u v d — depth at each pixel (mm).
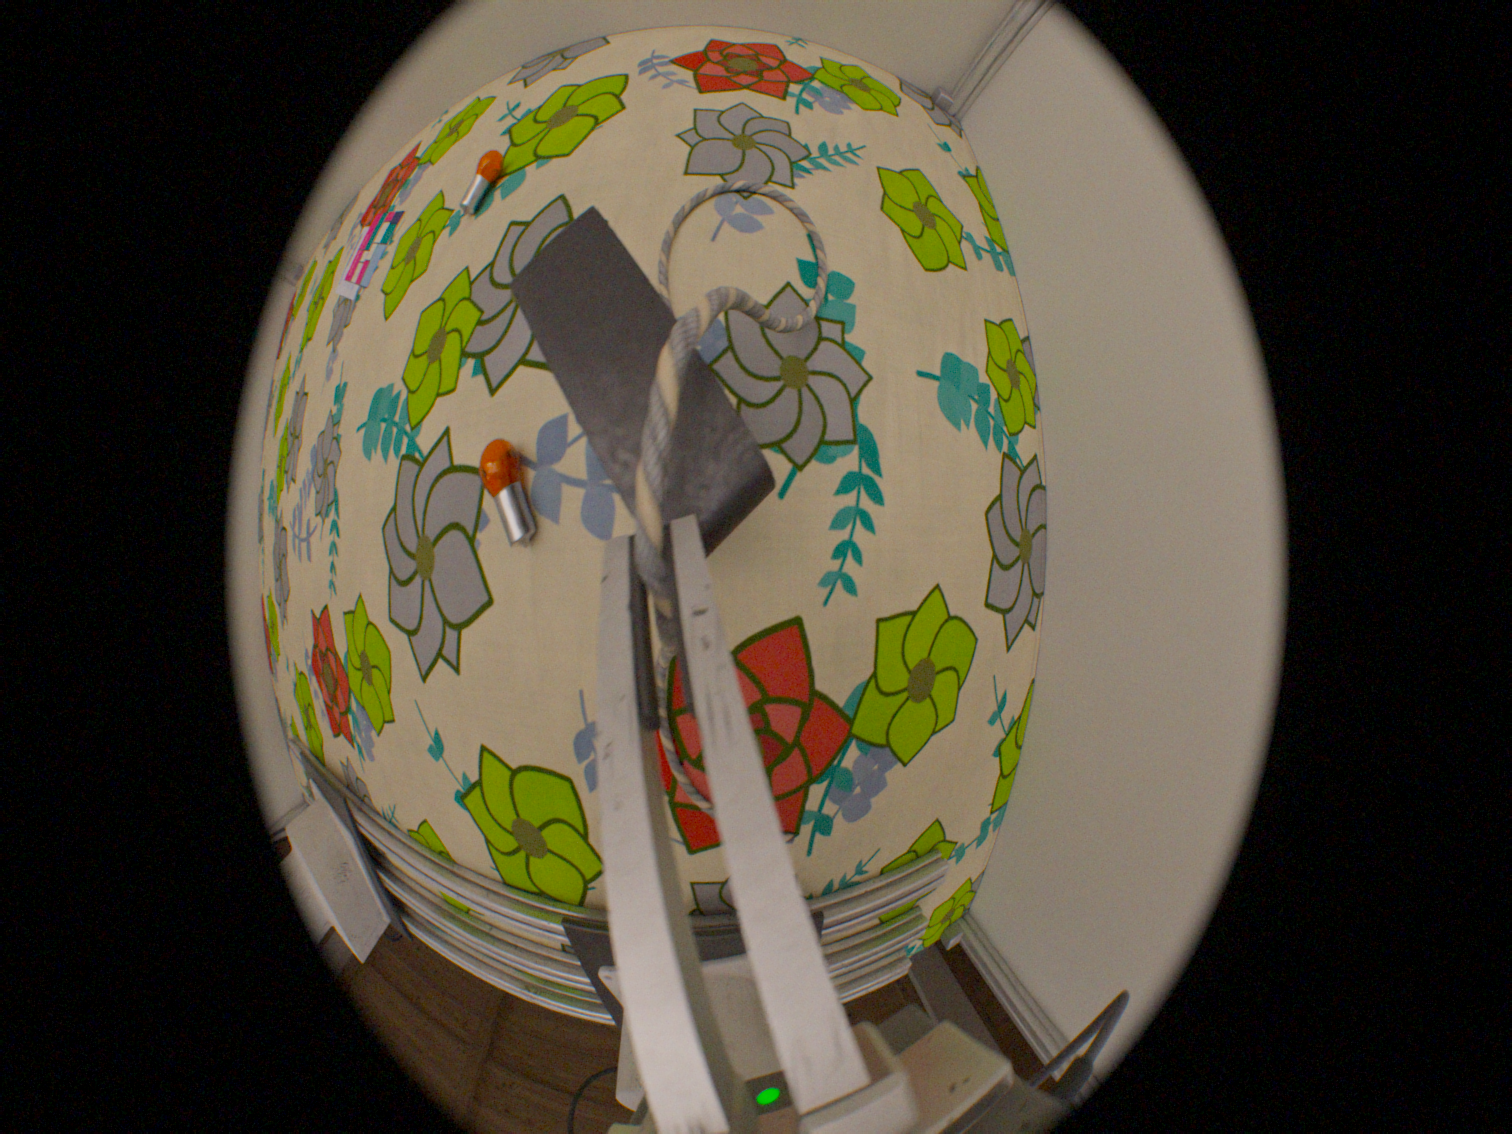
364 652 105
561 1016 322
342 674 96
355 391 88
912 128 150
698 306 56
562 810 141
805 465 152
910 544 164
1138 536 101
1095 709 130
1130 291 69
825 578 157
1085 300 111
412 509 113
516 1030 226
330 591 91
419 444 112
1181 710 55
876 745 169
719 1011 105
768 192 135
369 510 103
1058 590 177
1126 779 89
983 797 196
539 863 139
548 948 139
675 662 147
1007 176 138
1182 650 61
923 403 161
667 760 149
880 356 155
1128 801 82
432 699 121
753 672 154
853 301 151
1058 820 142
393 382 101
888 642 166
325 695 86
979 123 135
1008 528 179
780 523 151
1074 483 157
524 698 134
